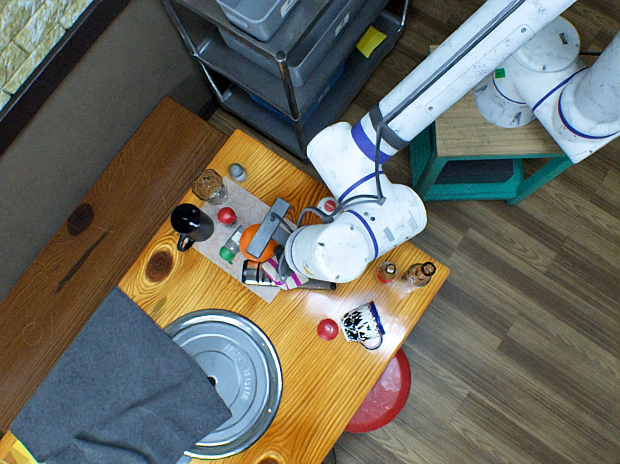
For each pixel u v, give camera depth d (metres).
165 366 1.227
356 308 1.172
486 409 1.819
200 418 1.196
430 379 1.857
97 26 1.292
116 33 1.393
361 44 1.915
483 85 1.336
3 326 1.581
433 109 0.759
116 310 1.271
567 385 1.813
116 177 1.654
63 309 1.576
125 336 1.256
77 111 1.445
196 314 1.250
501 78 1.224
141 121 1.750
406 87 0.762
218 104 2.140
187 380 1.210
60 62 1.258
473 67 0.708
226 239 1.288
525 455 1.776
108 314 1.271
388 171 2.036
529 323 1.869
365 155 0.822
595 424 1.777
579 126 1.021
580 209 1.940
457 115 1.382
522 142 1.351
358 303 1.230
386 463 1.809
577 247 1.912
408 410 1.841
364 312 1.146
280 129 1.898
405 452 1.812
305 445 1.171
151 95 1.710
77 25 1.241
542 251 1.920
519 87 1.174
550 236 1.929
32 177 1.445
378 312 1.221
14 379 1.543
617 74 0.795
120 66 1.489
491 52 0.692
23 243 1.584
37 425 1.227
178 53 1.699
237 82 1.545
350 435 1.840
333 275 0.759
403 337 1.204
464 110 1.383
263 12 1.211
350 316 1.155
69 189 1.627
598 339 1.836
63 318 1.570
